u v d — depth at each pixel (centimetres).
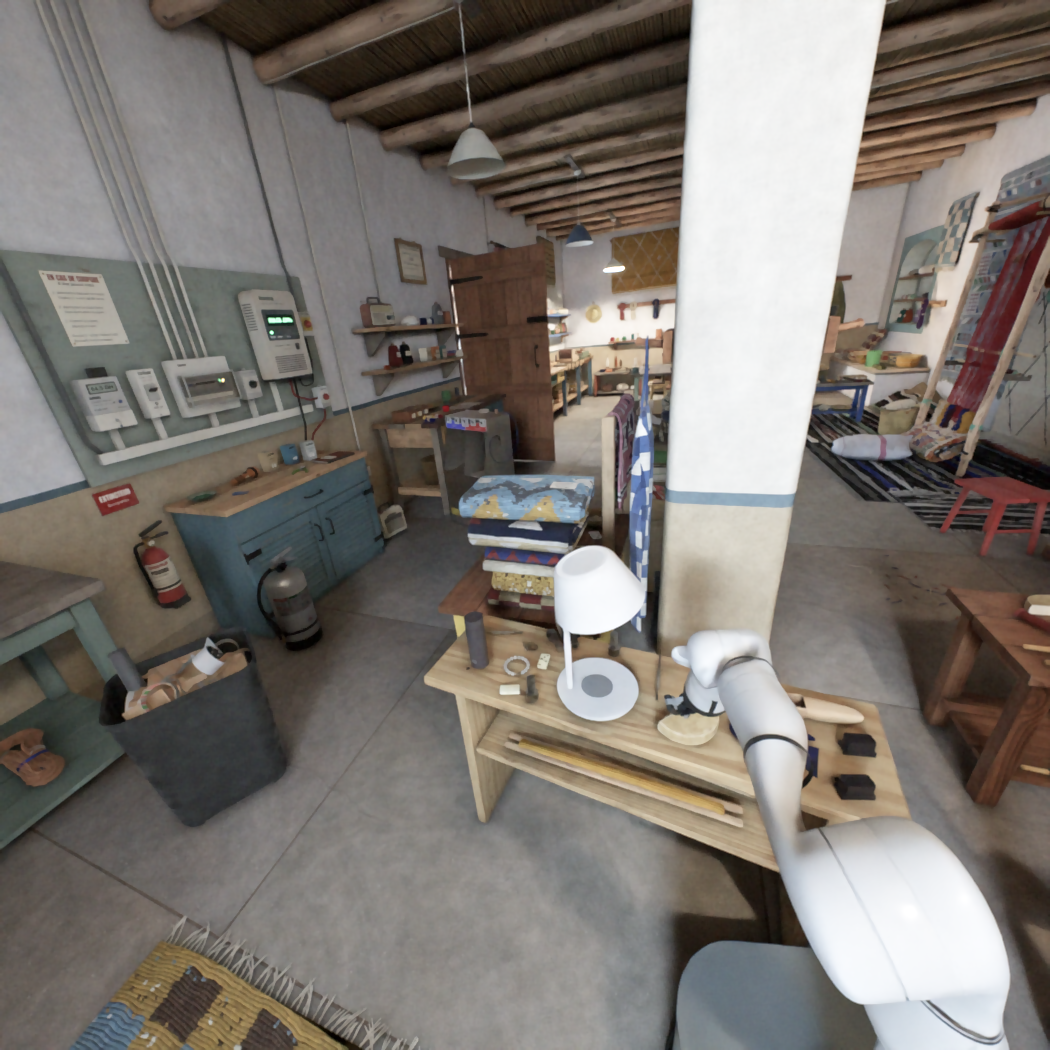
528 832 129.0
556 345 831.6
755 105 78.1
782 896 105.6
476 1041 91.8
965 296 394.2
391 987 100.7
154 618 211.3
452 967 102.9
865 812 74.3
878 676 170.1
